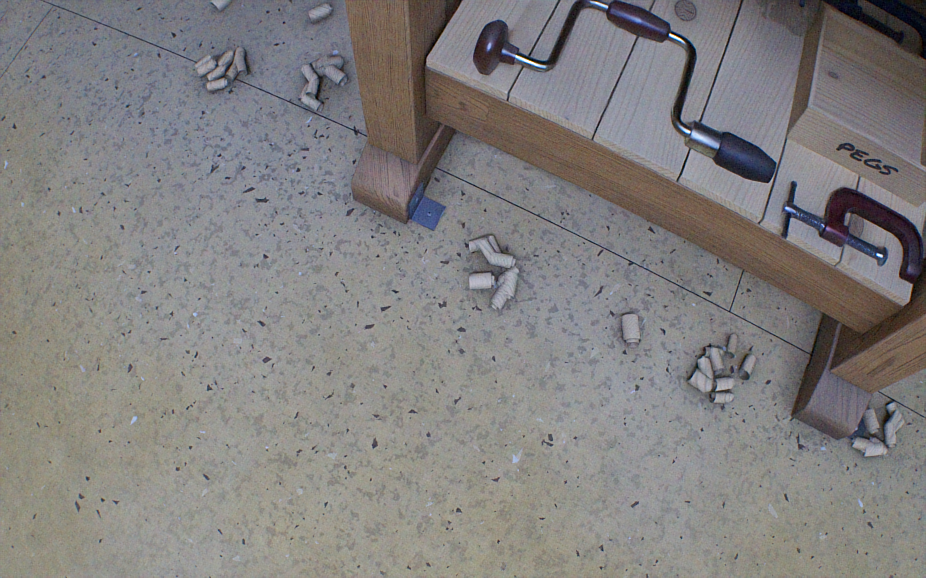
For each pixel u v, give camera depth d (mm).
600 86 843
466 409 1025
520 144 918
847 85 858
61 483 967
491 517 981
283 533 965
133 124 1146
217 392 1019
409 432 1013
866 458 1015
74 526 949
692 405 1035
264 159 1130
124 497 967
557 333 1061
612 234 1109
